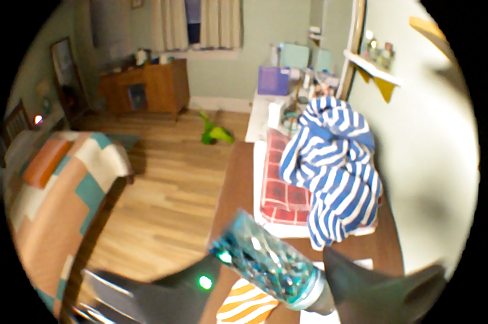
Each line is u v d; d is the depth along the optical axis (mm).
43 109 1538
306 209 338
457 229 133
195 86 2284
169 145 1921
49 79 1487
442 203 205
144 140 1988
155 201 1406
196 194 1477
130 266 992
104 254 1013
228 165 502
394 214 388
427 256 207
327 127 322
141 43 1881
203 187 1531
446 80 171
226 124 2217
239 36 1669
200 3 1527
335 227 271
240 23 1660
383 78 375
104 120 2388
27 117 1184
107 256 1007
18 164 818
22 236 402
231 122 2252
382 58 367
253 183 458
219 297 266
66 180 785
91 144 1012
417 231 273
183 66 1986
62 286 542
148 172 1632
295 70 1305
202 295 82
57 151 829
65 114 1912
